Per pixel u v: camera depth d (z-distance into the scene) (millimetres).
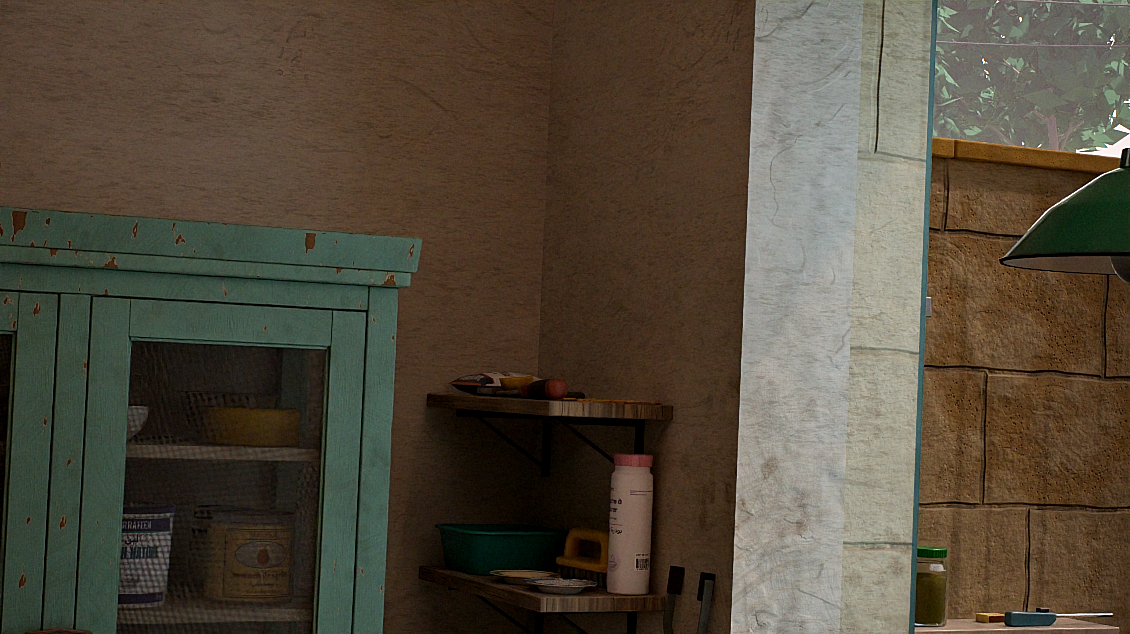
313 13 3274
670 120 3073
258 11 3234
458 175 3383
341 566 2830
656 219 3096
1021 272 4272
